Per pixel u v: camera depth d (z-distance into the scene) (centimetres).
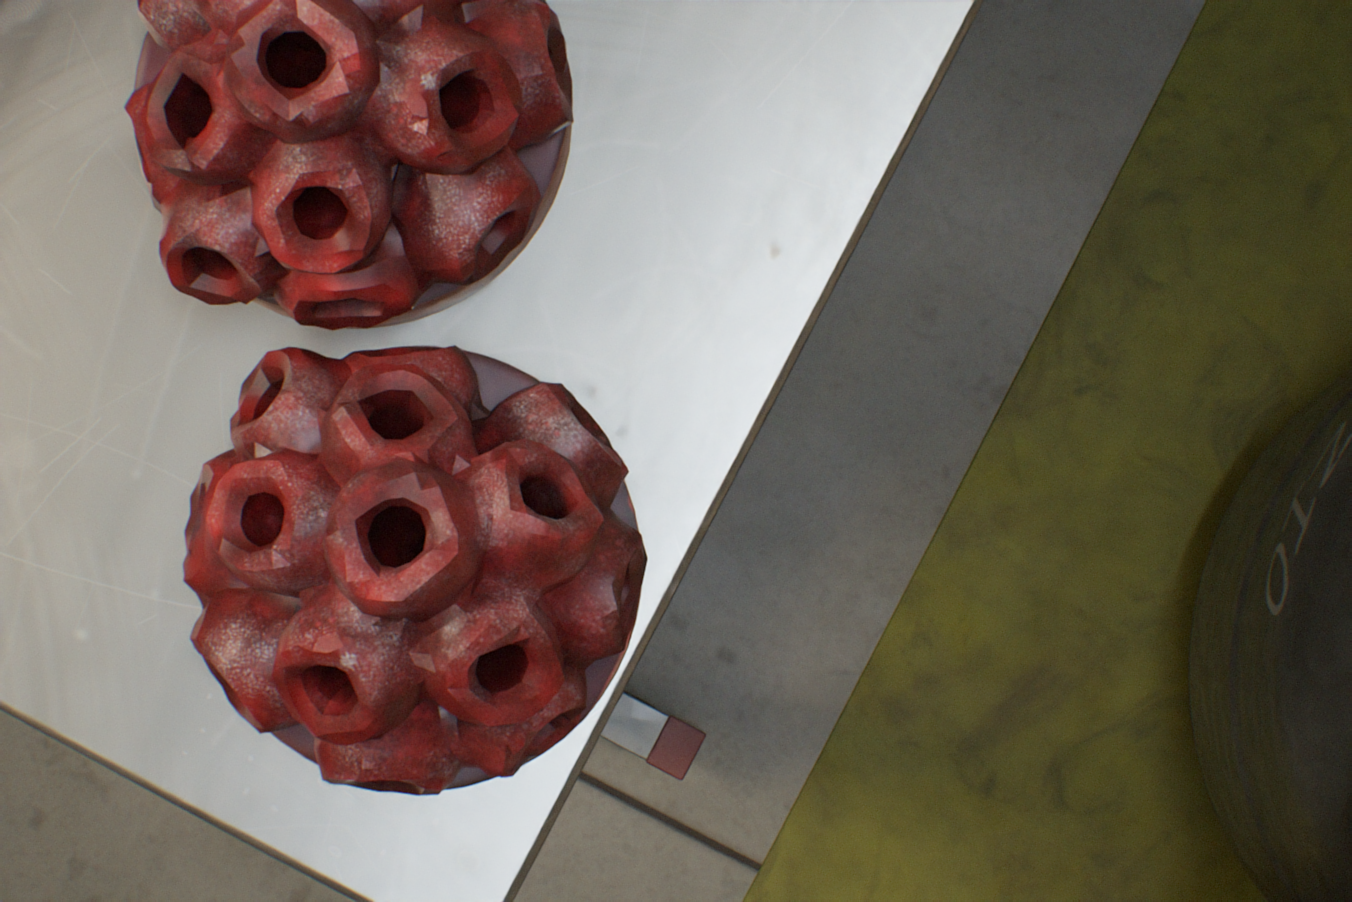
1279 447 142.6
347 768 58.4
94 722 62.8
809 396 157.8
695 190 63.7
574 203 63.6
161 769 62.8
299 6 55.8
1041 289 158.4
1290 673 123.9
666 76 63.8
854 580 157.3
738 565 157.3
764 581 157.2
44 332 63.3
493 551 56.5
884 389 158.0
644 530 63.3
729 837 156.4
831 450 157.7
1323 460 129.2
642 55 63.9
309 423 58.3
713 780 156.6
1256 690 129.5
